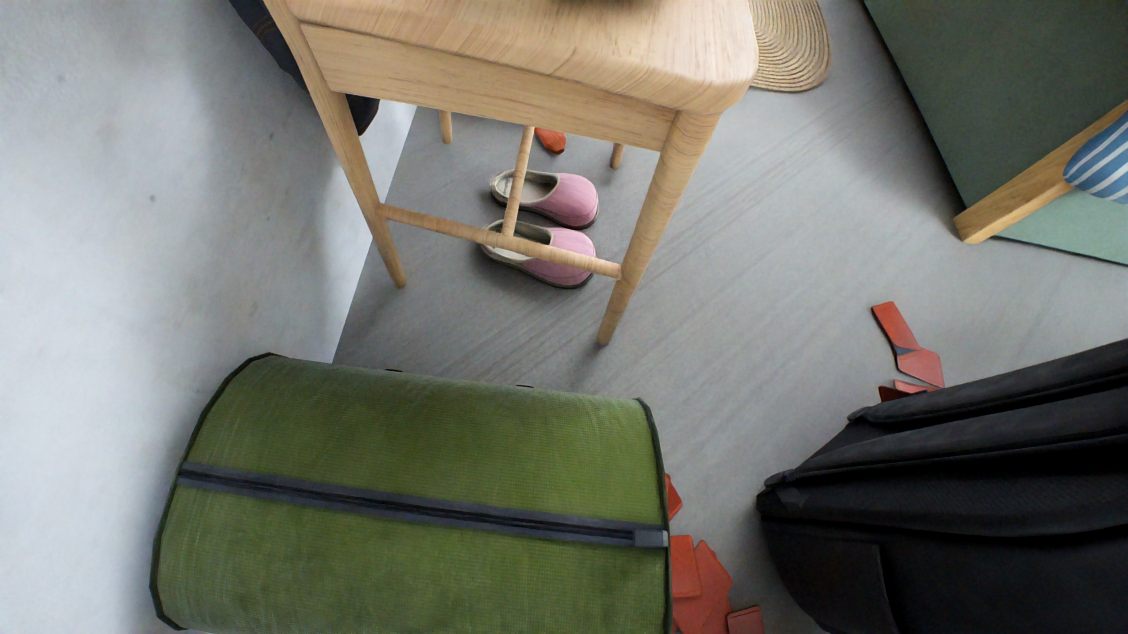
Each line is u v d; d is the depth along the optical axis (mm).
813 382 615
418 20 237
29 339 215
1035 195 628
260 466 295
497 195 714
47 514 230
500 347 615
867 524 340
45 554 229
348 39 265
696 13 251
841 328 659
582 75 236
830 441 555
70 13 216
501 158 783
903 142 875
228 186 362
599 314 647
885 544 322
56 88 215
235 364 393
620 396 591
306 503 284
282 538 278
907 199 798
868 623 338
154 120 282
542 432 328
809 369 624
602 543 284
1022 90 662
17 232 204
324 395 337
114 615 279
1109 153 488
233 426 309
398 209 465
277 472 294
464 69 269
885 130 889
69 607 245
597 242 708
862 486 371
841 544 367
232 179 365
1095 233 667
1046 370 305
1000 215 685
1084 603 195
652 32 238
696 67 226
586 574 279
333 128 348
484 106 293
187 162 315
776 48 1001
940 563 276
